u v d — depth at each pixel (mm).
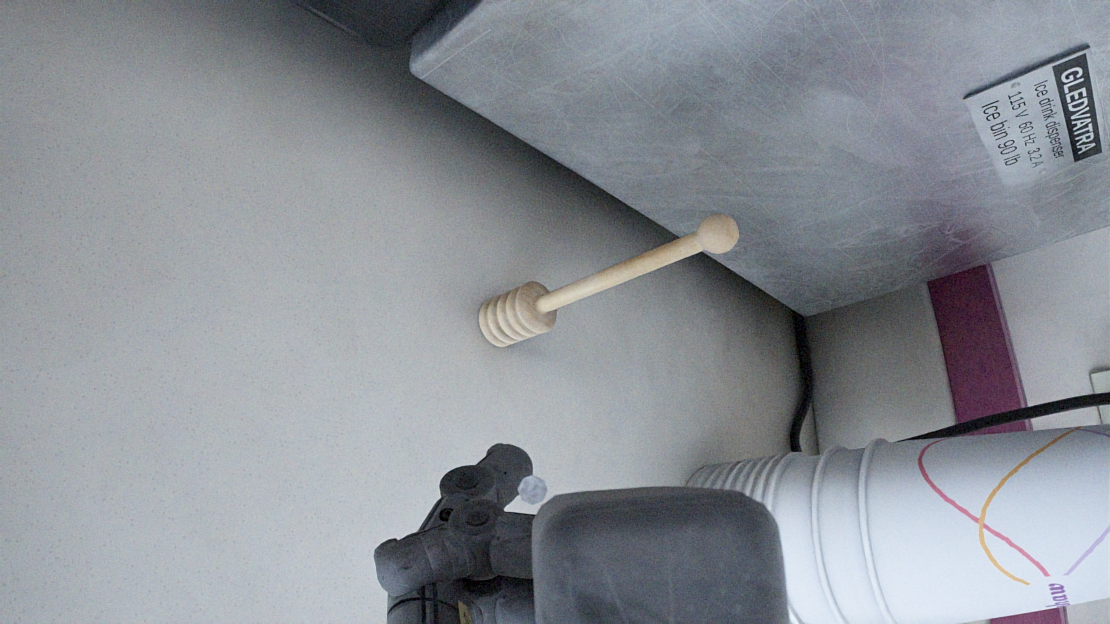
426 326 232
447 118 269
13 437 130
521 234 284
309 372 193
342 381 201
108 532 141
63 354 144
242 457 171
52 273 146
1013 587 214
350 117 231
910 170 283
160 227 170
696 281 392
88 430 144
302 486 182
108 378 150
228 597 157
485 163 279
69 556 133
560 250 301
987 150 263
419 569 105
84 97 161
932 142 263
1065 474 208
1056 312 401
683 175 291
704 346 377
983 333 418
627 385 311
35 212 146
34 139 149
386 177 236
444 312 240
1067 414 381
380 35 211
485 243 266
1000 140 256
